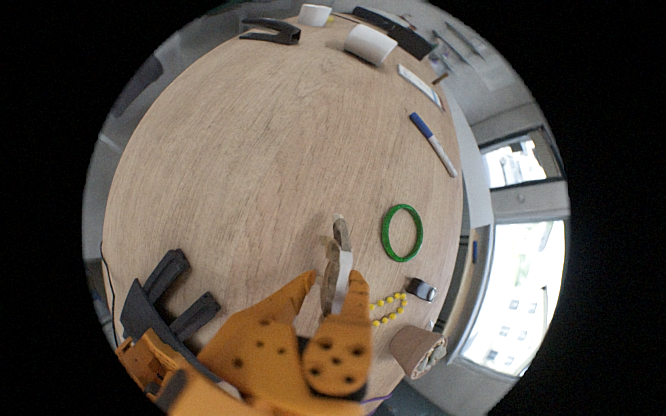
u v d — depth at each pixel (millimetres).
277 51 124
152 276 69
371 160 157
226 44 90
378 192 158
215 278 108
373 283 153
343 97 152
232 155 115
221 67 99
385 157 164
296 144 133
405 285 168
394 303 162
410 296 171
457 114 572
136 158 67
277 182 128
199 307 85
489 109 830
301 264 132
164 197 91
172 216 95
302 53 137
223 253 112
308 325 131
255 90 119
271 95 125
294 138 133
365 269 150
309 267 134
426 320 185
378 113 167
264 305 73
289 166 131
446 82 1011
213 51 84
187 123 95
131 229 70
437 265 190
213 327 102
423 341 121
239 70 109
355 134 153
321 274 137
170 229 94
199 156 104
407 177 173
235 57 104
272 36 111
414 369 100
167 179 92
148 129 69
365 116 159
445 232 198
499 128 823
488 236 1010
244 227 118
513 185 775
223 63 99
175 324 72
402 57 234
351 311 67
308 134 137
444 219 198
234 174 116
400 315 166
